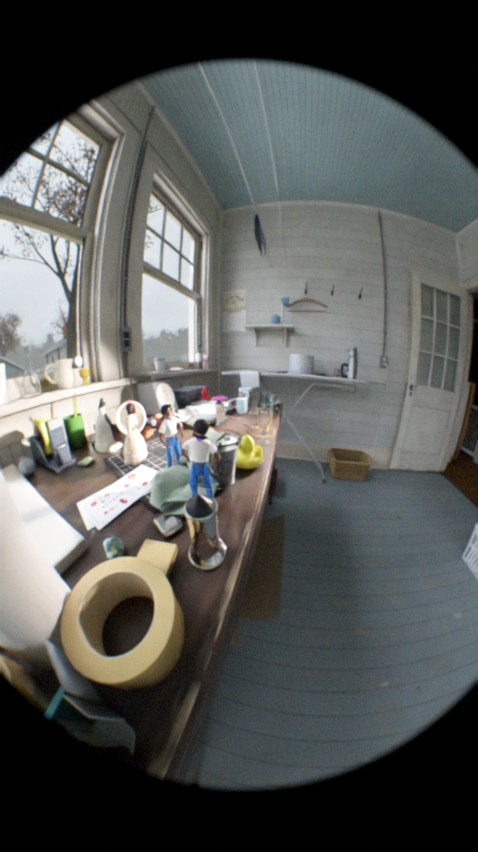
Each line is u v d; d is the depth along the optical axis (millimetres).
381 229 1087
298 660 425
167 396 854
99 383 609
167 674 80
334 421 1833
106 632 98
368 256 1250
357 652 399
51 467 324
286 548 972
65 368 456
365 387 1645
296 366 1510
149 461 426
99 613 105
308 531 1082
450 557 614
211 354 1761
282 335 1742
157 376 972
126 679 52
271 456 477
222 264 1667
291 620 586
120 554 182
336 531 1053
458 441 1530
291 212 1307
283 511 1274
